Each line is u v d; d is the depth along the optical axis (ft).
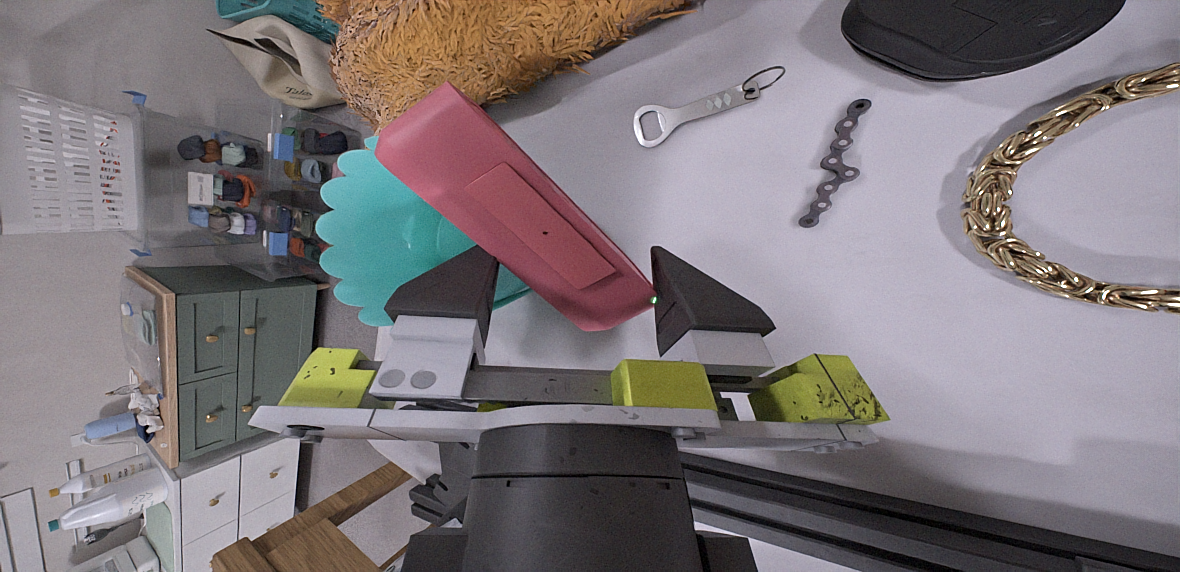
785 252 0.812
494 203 0.389
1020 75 0.615
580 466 0.241
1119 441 0.603
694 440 0.288
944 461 0.716
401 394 0.296
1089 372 0.612
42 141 3.607
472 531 0.241
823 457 0.817
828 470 0.814
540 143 1.093
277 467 5.357
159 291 3.752
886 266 0.728
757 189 0.825
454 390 0.300
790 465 0.851
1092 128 0.584
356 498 1.832
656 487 0.246
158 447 4.423
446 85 0.356
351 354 0.351
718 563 0.243
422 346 0.329
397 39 1.032
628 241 0.990
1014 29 0.534
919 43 0.591
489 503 0.244
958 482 0.709
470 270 0.401
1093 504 0.626
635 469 0.246
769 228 0.822
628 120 0.953
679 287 0.407
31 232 2.876
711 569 0.240
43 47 3.431
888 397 0.747
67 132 2.837
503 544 0.219
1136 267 0.577
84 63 3.647
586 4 0.871
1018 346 0.650
